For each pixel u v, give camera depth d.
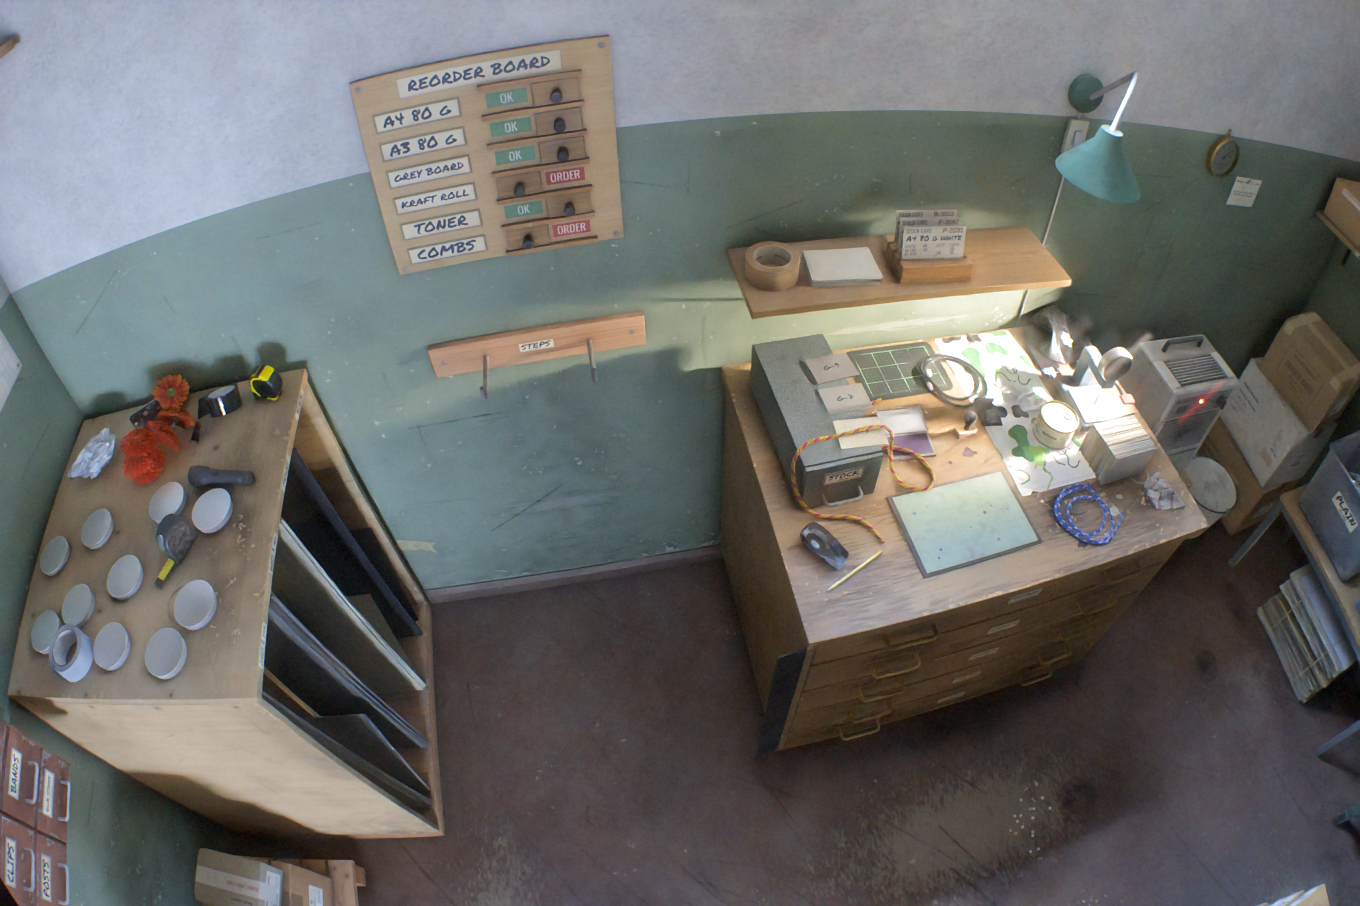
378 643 1.807
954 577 1.434
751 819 1.926
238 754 1.205
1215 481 2.478
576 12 1.135
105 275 1.214
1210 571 2.398
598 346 1.707
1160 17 1.266
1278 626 2.126
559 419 1.885
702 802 1.963
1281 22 1.260
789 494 1.577
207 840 1.571
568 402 1.847
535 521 2.181
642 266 1.590
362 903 1.681
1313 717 1.916
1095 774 1.934
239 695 1.015
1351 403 2.027
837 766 2.028
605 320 1.656
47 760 0.850
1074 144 1.499
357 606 1.894
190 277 1.302
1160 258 1.873
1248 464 2.366
